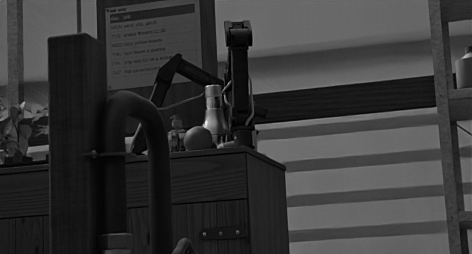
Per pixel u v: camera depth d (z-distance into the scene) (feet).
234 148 10.213
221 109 11.478
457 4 10.950
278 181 11.523
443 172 10.052
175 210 10.294
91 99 2.584
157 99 11.778
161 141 2.892
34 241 10.670
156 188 2.873
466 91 10.130
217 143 11.293
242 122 10.471
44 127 11.702
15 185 10.836
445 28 11.661
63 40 2.605
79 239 2.504
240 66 10.457
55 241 2.520
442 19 11.518
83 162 2.534
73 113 2.564
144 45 12.849
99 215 2.564
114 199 2.535
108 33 13.015
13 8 13.569
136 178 10.468
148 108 2.784
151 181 2.885
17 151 11.753
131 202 10.441
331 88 12.132
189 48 12.671
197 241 10.176
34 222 10.705
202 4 12.726
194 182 10.286
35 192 10.759
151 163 2.893
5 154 12.472
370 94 11.989
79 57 2.585
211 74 11.950
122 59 12.902
